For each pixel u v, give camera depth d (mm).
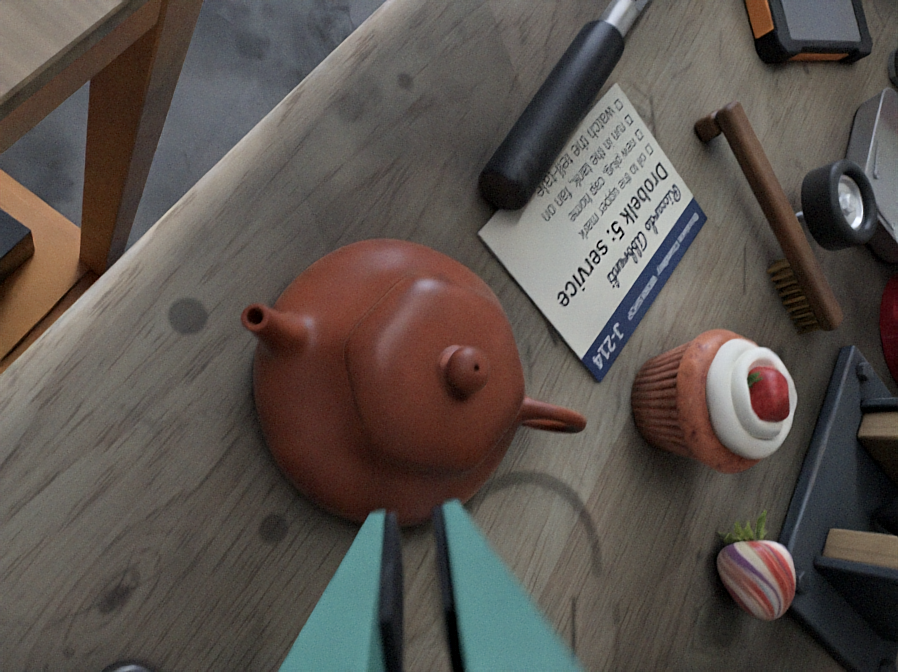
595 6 379
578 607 320
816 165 494
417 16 310
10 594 201
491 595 76
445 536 98
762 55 467
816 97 507
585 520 329
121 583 217
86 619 211
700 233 407
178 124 1111
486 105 326
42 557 206
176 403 233
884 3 594
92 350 221
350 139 283
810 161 490
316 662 67
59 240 866
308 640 71
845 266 498
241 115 1172
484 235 313
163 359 233
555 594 313
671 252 386
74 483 214
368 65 293
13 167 974
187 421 235
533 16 352
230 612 234
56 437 212
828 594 415
